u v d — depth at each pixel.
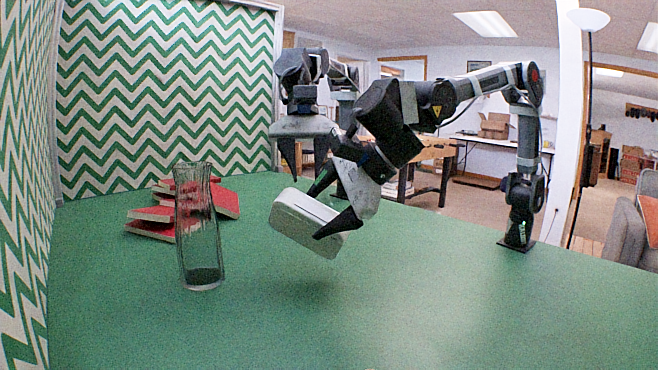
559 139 1.909
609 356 0.281
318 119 0.597
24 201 0.351
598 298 0.427
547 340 0.352
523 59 4.218
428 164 5.722
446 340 0.384
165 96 1.068
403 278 0.556
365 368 0.339
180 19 1.027
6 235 0.228
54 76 0.730
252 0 1.187
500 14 3.020
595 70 4.341
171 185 0.870
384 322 0.430
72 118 0.833
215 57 1.173
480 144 5.052
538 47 3.984
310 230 0.517
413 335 0.399
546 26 2.990
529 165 0.617
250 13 1.228
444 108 0.440
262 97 1.373
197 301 0.453
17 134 0.329
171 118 1.105
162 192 0.911
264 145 1.434
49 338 0.289
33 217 0.408
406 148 0.438
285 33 4.292
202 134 1.212
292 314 0.444
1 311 0.157
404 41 5.225
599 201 3.882
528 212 0.644
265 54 1.332
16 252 0.257
